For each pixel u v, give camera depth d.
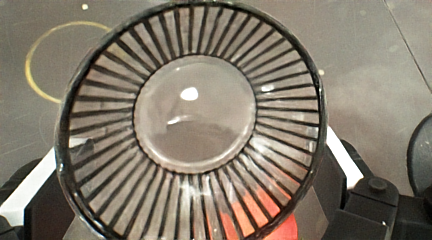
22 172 0.112
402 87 0.401
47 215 0.101
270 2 0.393
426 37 0.426
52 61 0.329
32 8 0.338
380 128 0.381
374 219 0.093
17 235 0.091
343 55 0.395
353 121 0.377
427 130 0.380
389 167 0.372
